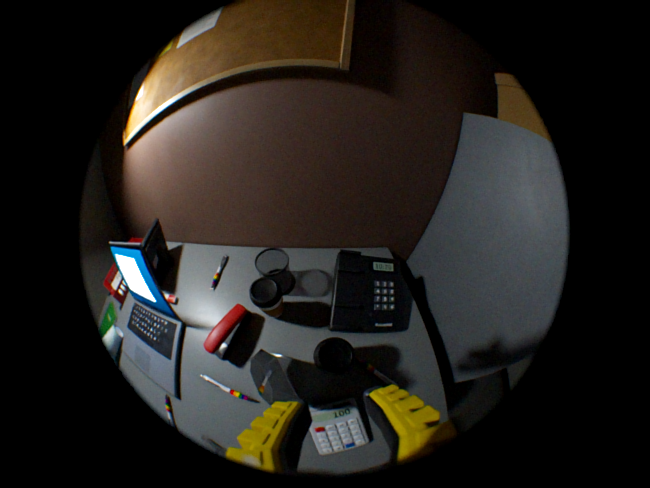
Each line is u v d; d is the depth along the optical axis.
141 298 0.130
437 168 0.329
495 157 0.137
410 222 0.461
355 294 0.308
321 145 0.290
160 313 0.160
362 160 0.319
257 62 0.123
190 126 0.184
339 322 0.268
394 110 0.232
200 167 0.266
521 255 0.086
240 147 0.264
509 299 0.096
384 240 0.504
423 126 0.250
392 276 0.336
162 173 0.228
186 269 0.320
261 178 0.323
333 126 0.263
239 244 0.452
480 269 0.221
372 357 0.216
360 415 0.097
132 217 0.256
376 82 0.186
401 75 0.161
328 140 0.284
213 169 0.281
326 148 0.296
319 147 0.293
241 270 0.372
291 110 0.229
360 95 0.213
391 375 0.174
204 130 0.207
